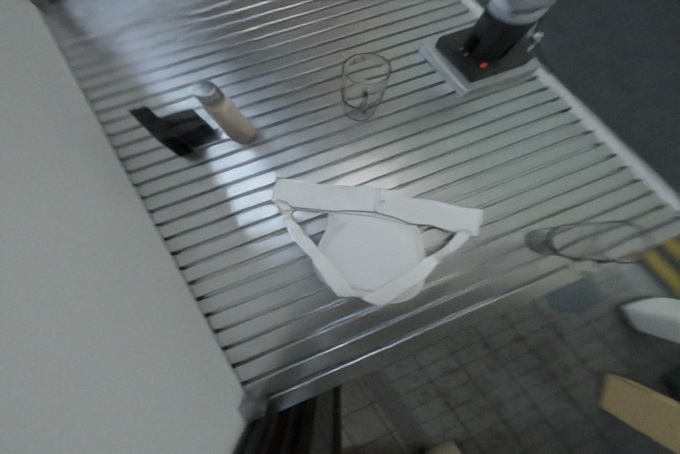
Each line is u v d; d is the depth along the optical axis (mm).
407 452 900
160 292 262
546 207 338
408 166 352
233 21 403
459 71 365
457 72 365
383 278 259
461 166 350
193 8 408
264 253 321
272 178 343
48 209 208
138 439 165
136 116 300
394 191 341
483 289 313
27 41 325
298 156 351
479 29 320
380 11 411
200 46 391
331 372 289
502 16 290
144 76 378
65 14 403
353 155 357
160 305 251
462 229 319
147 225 311
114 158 337
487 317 305
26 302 157
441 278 327
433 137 360
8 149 209
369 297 248
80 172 266
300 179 343
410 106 376
